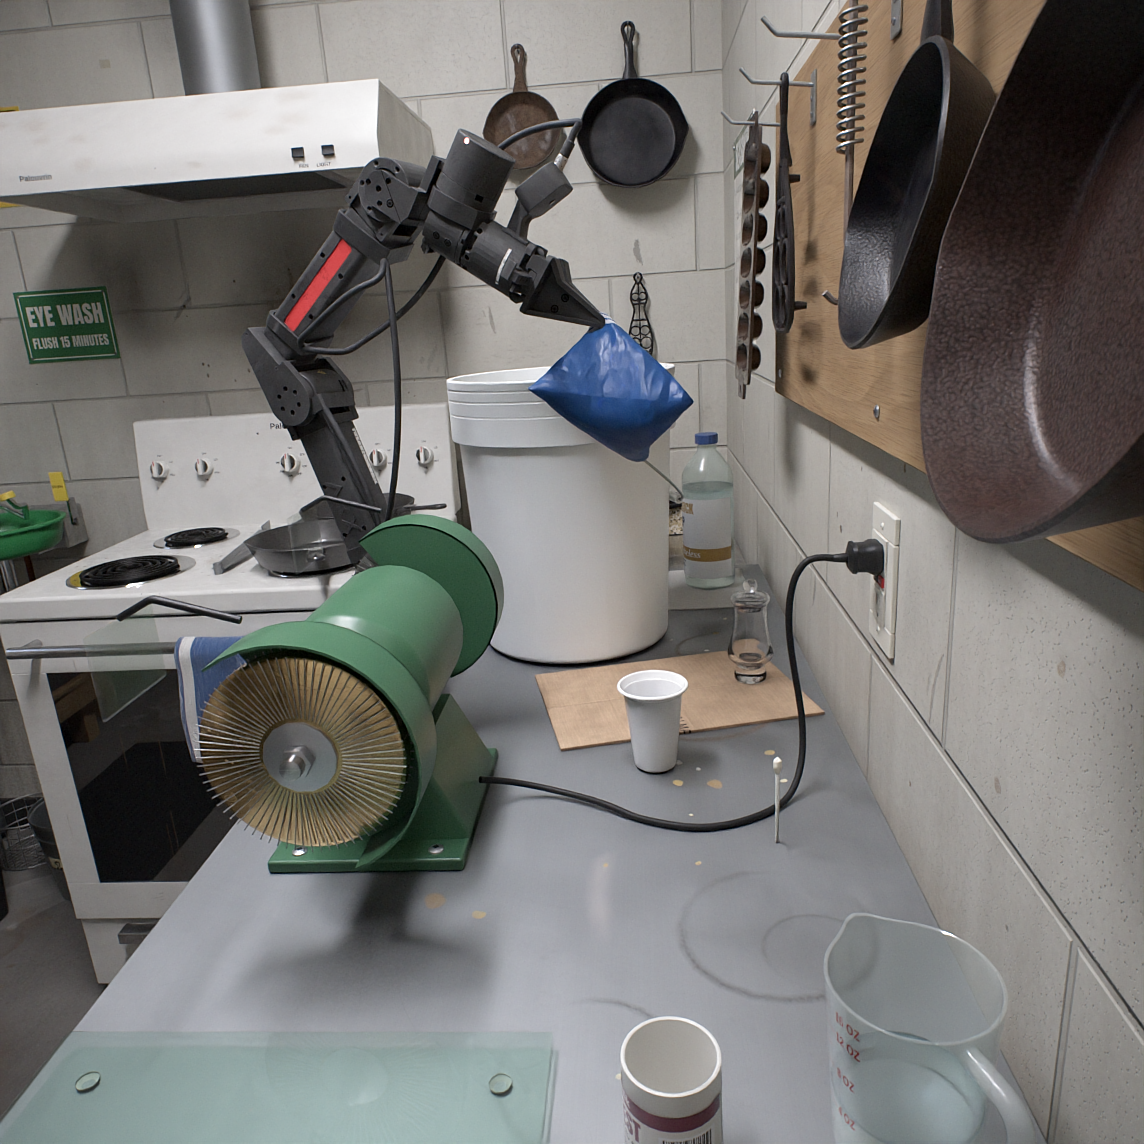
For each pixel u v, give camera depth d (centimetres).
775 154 126.3
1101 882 42.1
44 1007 187.7
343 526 103.1
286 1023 58.5
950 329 36.5
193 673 153.9
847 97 62.5
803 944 62.5
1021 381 35.0
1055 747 46.4
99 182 159.9
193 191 188.6
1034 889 49.6
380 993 60.6
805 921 64.9
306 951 65.3
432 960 63.5
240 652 58.1
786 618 79.1
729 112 179.9
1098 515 23.9
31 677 164.7
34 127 161.6
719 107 192.2
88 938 183.0
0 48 198.6
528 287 86.2
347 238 91.7
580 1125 49.7
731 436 202.5
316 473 102.3
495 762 90.6
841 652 96.8
